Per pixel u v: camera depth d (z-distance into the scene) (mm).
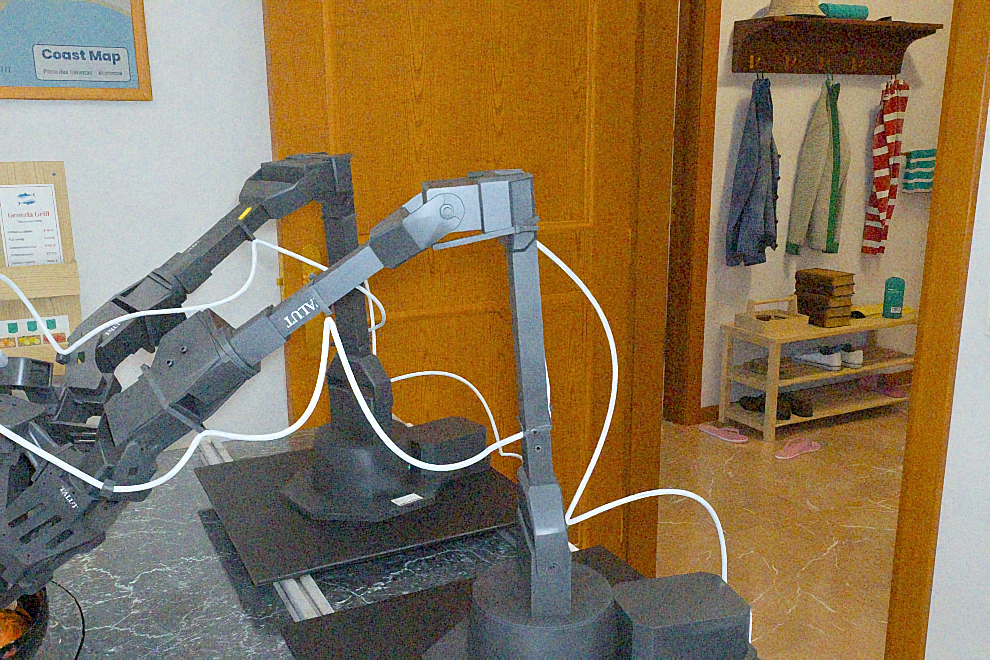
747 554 2959
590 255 2311
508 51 2093
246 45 1958
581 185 2265
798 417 4062
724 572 909
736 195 3944
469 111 2075
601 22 2190
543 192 2215
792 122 4118
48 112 1815
